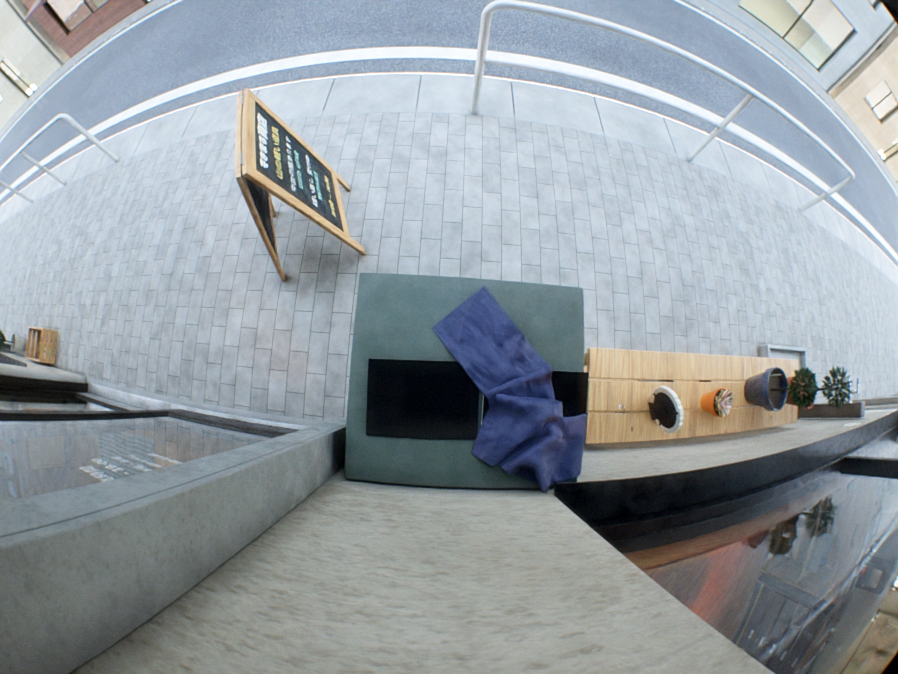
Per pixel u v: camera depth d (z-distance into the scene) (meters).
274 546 0.310
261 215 1.176
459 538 0.394
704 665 0.102
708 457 0.777
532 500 0.555
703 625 0.147
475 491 0.612
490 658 0.167
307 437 0.547
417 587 0.270
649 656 0.136
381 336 0.658
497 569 0.310
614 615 0.200
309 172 1.252
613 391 1.056
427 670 0.154
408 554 0.341
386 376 0.641
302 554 0.306
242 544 0.284
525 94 1.819
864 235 1.799
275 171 0.983
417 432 0.626
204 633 0.140
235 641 0.145
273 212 1.634
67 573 0.074
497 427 0.621
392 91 1.817
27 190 1.871
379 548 0.350
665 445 1.066
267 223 1.323
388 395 0.636
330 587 0.251
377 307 0.666
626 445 1.129
